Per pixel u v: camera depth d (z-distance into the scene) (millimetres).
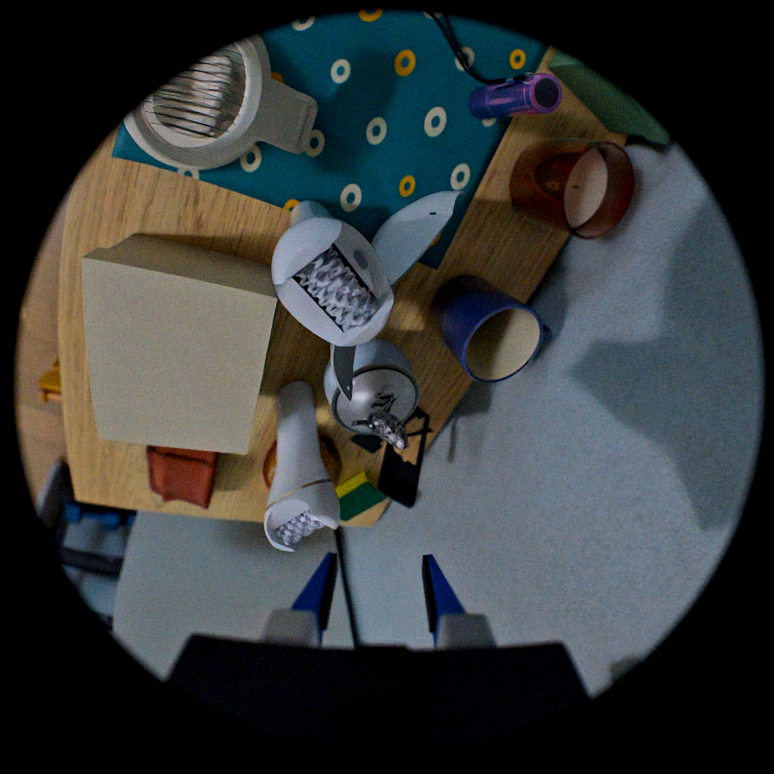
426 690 60
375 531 606
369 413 304
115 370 220
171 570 509
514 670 62
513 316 330
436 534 457
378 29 201
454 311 304
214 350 233
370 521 574
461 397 451
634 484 254
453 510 439
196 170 230
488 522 382
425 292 344
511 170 291
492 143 273
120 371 221
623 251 304
